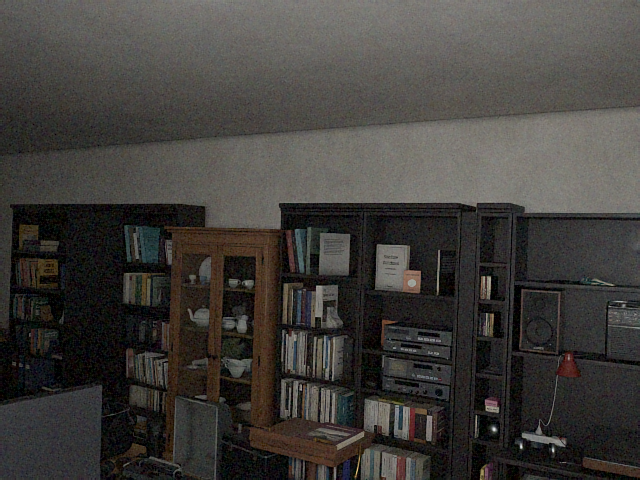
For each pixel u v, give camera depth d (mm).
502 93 3114
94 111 3938
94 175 5494
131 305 4796
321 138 4277
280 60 2693
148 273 4787
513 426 3375
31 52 2687
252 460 3200
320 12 2113
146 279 4742
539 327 3241
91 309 4996
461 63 2636
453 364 3449
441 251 3589
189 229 4301
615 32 2183
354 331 3837
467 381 3409
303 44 2463
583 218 3216
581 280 3216
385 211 3673
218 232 4177
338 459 2405
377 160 4052
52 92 3442
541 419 3458
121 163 5315
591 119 3380
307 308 3975
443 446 3536
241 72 2908
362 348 3754
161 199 5058
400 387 3622
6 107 3895
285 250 4097
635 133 3265
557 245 3434
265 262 4007
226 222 4698
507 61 2580
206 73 2946
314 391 3955
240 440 3266
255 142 4571
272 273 4049
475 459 3443
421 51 2495
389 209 3657
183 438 3669
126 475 3240
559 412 3409
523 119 3571
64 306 5168
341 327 3983
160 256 4725
